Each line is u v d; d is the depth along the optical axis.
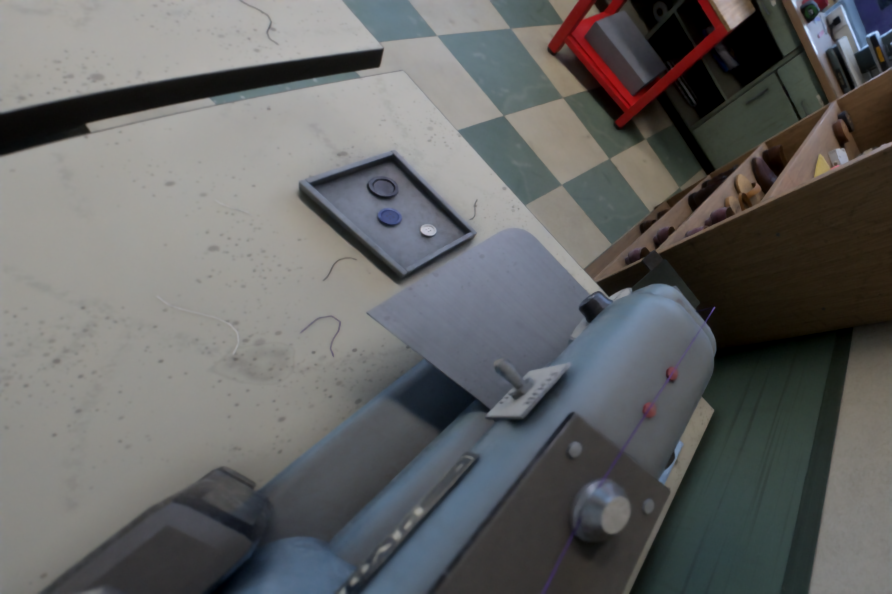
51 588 0.124
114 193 0.234
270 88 0.786
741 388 0.717
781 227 0.577
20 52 0.208
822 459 0.487
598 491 0.168
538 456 0.163
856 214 0.517
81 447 0.201
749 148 1.888
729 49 1.853
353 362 0.319
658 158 1.832
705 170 2.124
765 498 0.490
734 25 1.257
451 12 1.171
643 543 0.190
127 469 0.214
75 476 0.197
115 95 0.245
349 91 0.363
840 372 0.599
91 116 0.244
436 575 0.135
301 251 0.309
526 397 0.196
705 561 0.462
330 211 0.322
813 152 0.815
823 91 1.599
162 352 0.237
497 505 0.148
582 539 0.165
